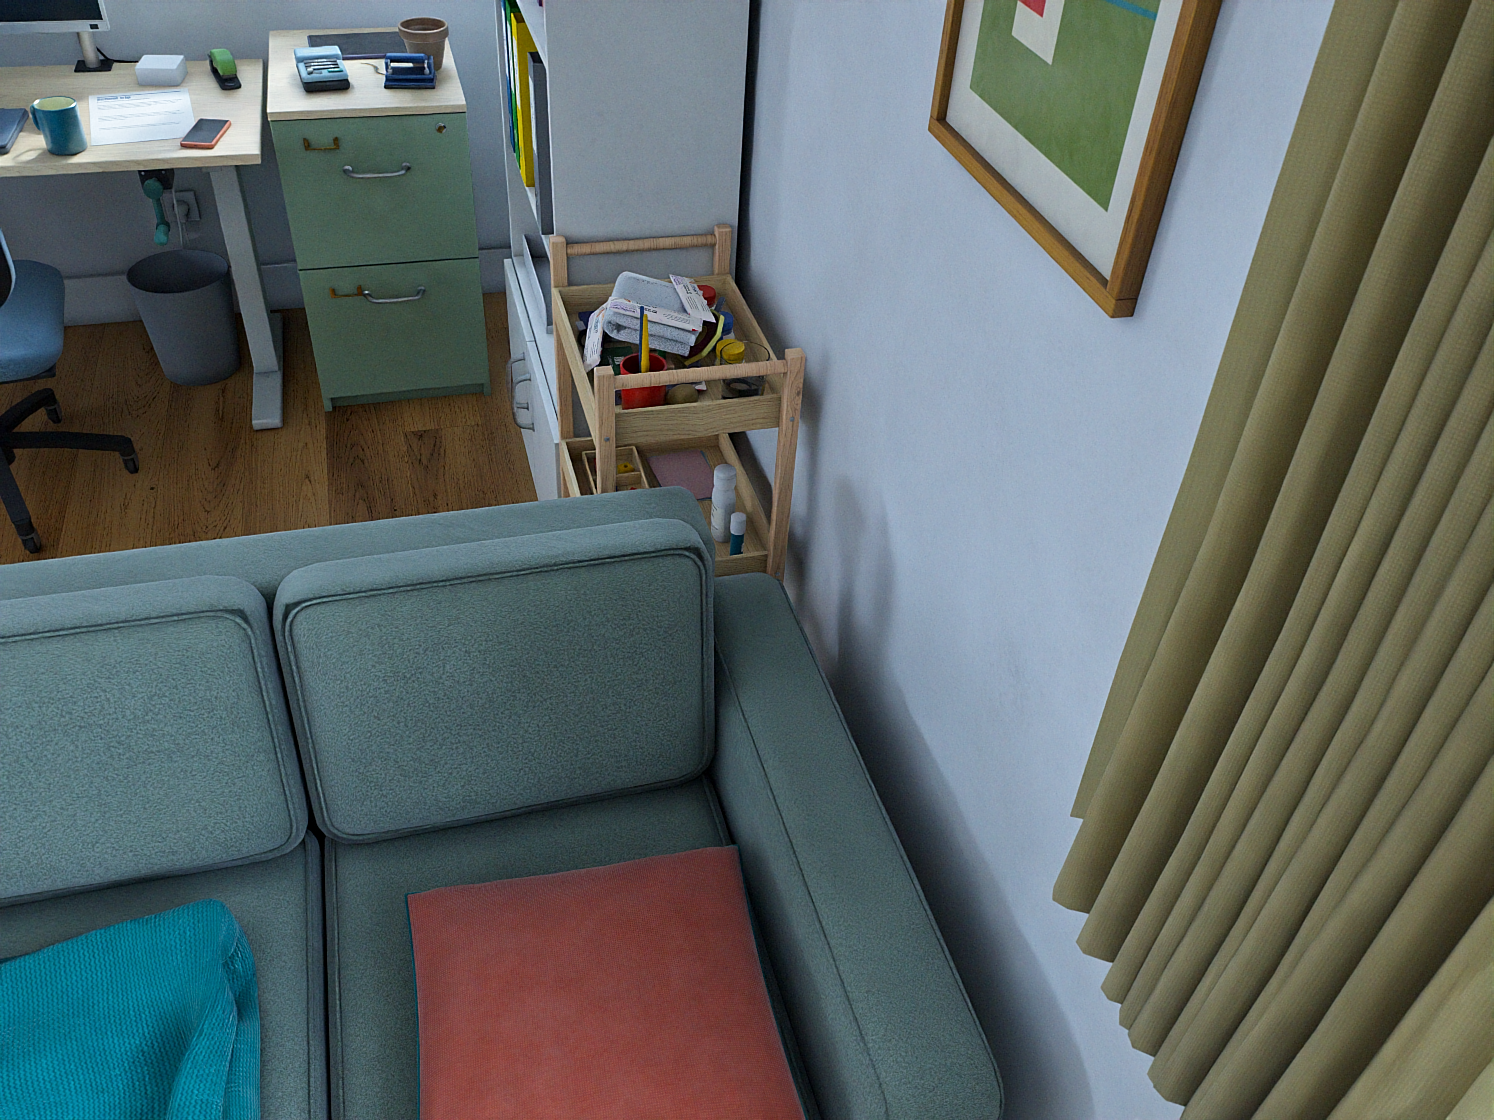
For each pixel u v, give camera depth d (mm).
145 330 3461
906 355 1571
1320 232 660
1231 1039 838
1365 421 668
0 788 1455
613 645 1595
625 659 1610
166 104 2841
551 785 1682
